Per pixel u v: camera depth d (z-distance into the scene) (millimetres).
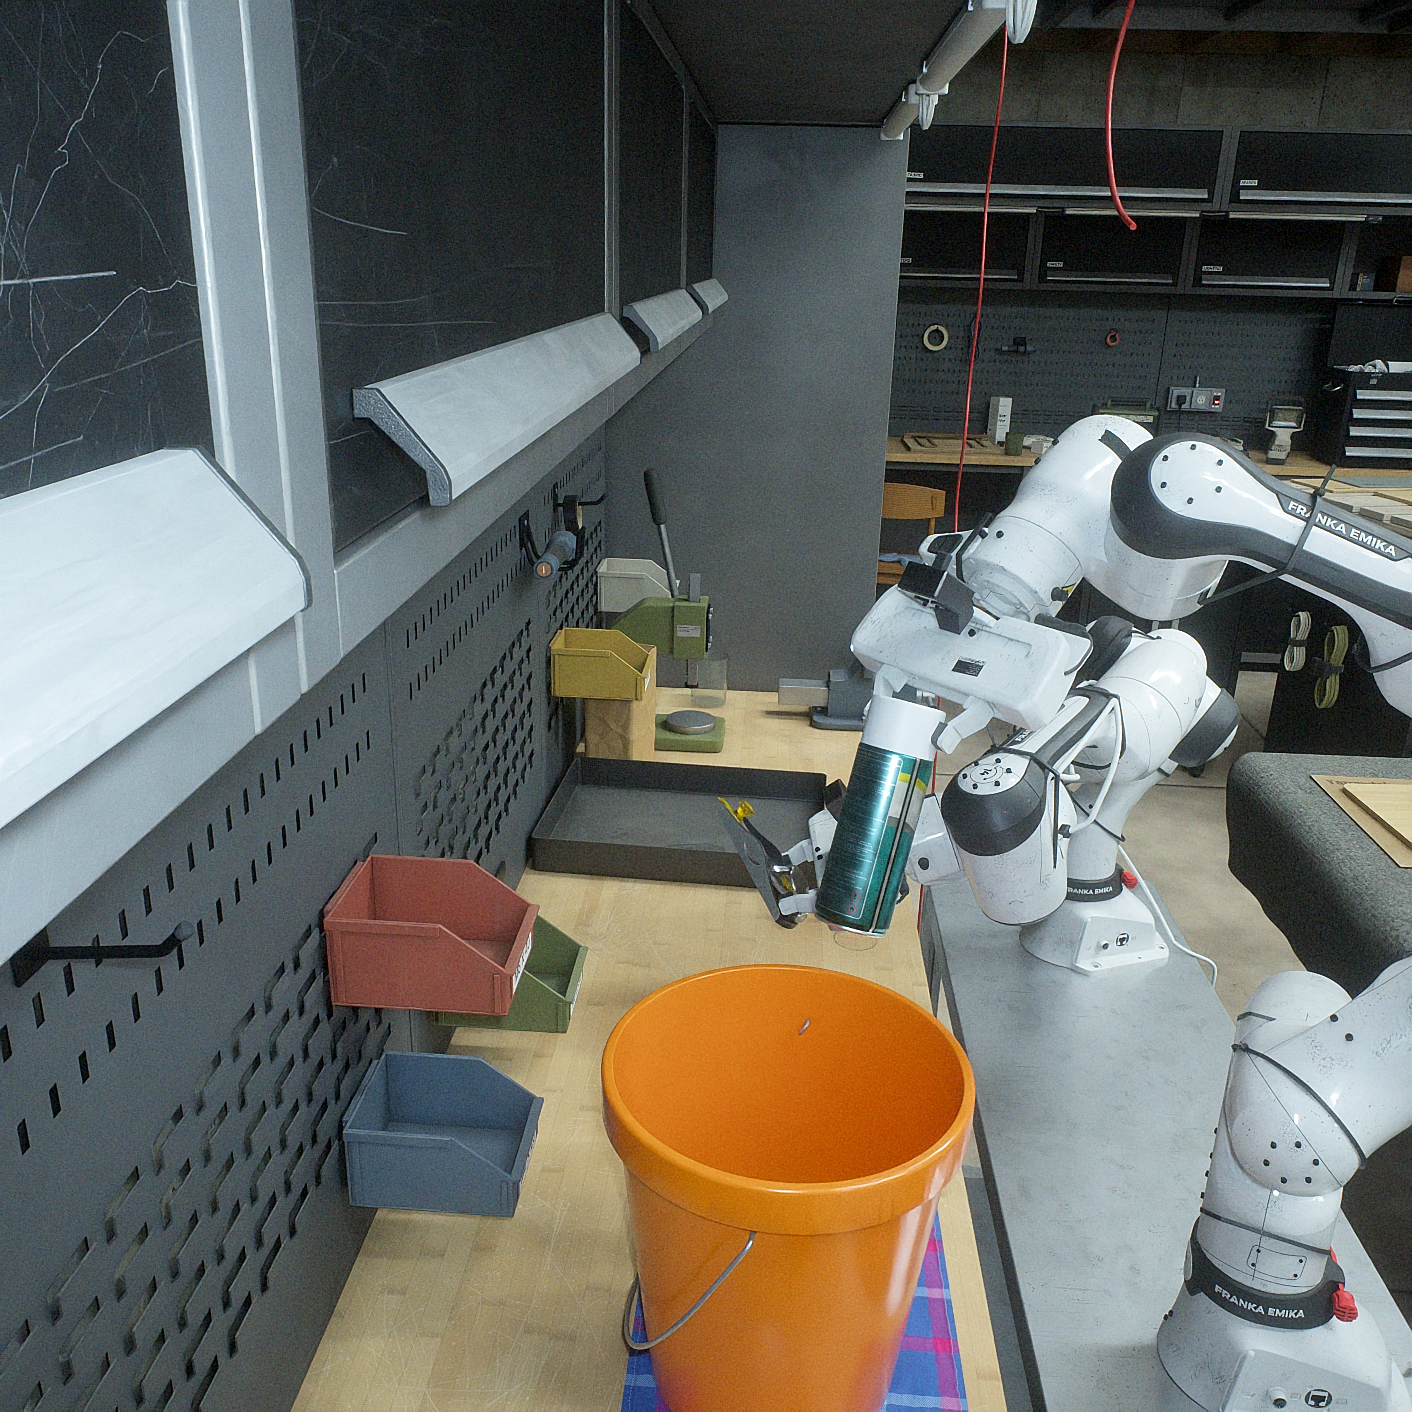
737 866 1699
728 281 2221
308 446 356
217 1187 969
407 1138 988
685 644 2128
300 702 881
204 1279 754
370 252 405
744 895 1689
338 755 964
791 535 2368
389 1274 1053
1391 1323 1272
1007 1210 1409
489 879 1022
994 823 1181
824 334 2241
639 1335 999
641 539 2390
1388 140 4978
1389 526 3533
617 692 1836
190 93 279
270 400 328
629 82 1002
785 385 2276
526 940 978
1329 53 5376
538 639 1760
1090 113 5550
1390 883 2098
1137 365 5821
